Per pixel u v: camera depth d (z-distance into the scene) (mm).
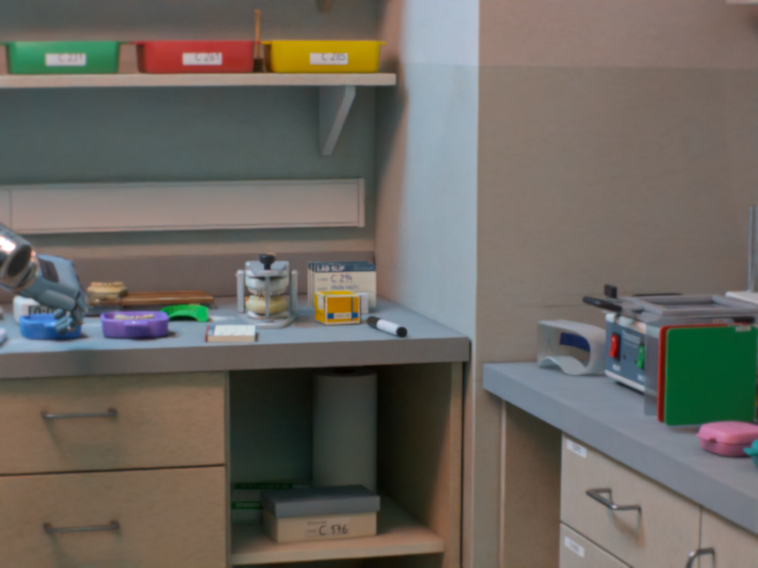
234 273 3623
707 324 2624
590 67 3135
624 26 3140
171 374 3052
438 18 3272
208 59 3367
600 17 3128
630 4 3138
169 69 3352
